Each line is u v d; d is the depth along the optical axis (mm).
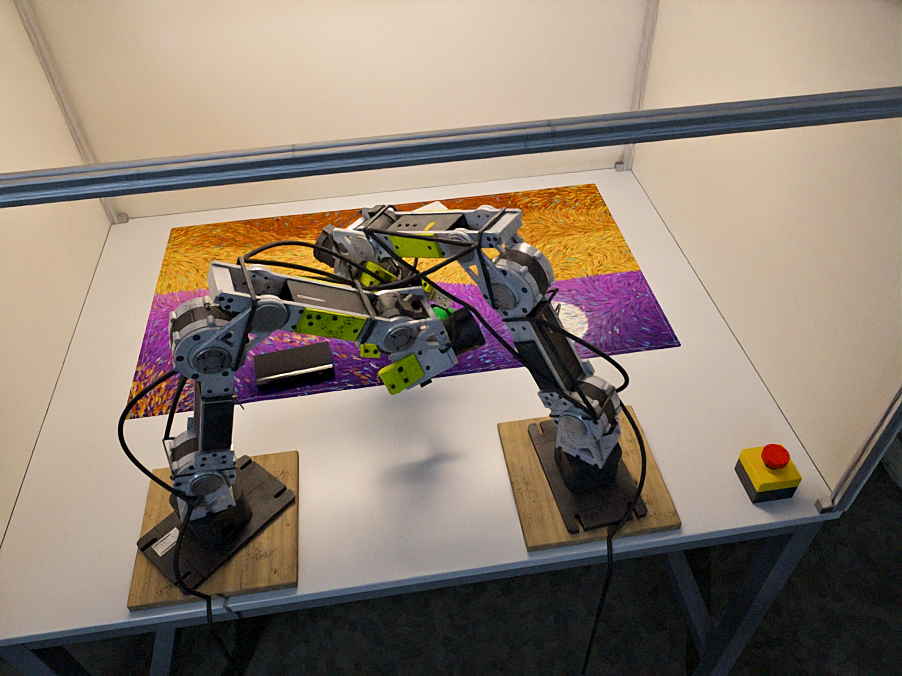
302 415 1265
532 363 997
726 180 1337
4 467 1129
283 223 1691
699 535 1080
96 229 1616
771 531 1129
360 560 1060
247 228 1680
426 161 568
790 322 1181
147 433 1244
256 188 1721
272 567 1037
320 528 1101
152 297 1509
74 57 1451
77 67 1466
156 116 1562
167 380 1333
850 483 1040
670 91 1533
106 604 1020
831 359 1082
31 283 1289
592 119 579
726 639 1458
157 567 1041
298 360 1325
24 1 1350
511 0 1504
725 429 1218
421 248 981
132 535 1100
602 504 1087
